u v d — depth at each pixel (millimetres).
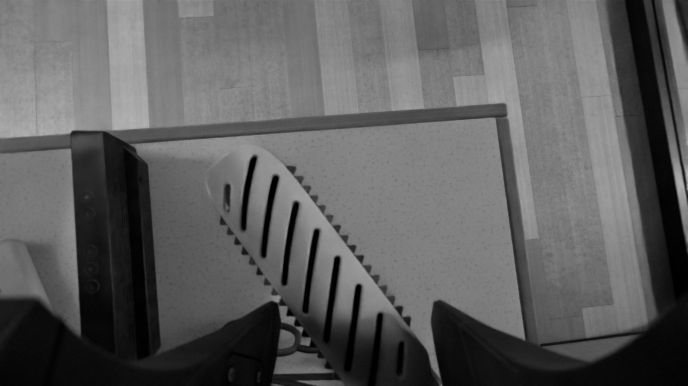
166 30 1268
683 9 1403
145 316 304
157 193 339
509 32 1358
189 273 334
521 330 351
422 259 351
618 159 1343
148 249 318
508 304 353
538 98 1342
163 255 334
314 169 351
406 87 1310
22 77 1219
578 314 1279
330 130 356
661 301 1304
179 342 328
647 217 1330
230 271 337
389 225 351
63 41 1239
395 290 346
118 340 272
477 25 1352
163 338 328
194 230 338
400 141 360
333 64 1299
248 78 1272
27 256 319
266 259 141
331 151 354
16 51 1225
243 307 335
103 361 54
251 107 1264
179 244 336
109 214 278
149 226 325
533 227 1296
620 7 1400
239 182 141
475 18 1354
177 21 1273
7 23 1231
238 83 1268
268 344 134
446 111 366
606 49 1380
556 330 1268
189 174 342
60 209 331
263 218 140
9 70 1218
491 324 350
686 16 1401
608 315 1286
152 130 344
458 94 1322
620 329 1284
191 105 1250
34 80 1220
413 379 135
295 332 322
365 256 347
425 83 1317
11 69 1218
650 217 1331
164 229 336
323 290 137
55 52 1234
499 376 88
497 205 361
